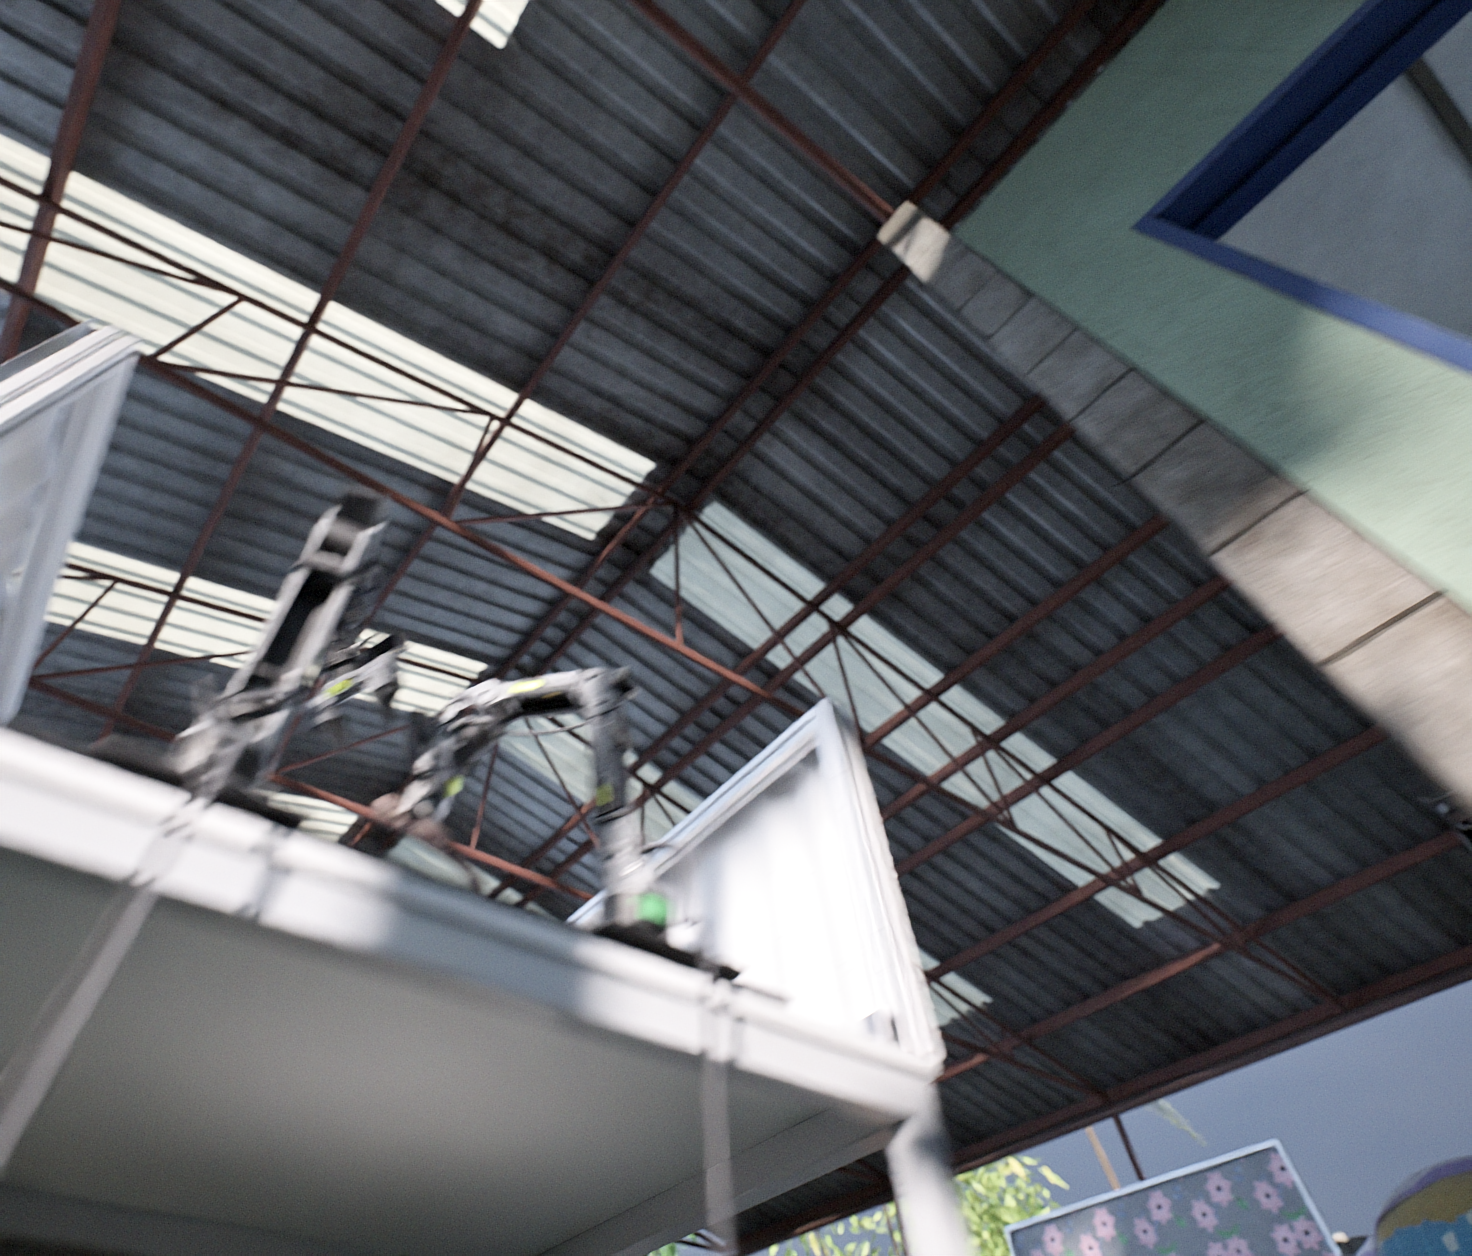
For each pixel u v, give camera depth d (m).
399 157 3.367
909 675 5.325
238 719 0.796
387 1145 0.995
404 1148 1.001
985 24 3.536
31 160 3.214
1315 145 1.453
